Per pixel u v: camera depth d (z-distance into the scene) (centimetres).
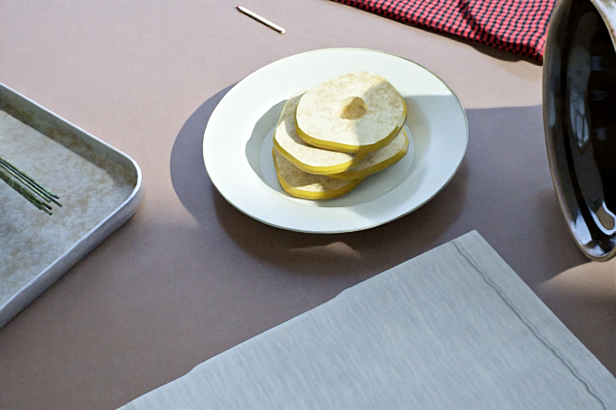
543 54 99.3
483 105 97.6
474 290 86.1
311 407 81.4
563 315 84.7
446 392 80.9
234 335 86.1
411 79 97.3
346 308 86.1
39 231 93.3
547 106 91.3
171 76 102.7
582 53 89.2
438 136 93.5
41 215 94.2
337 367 83.2
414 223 90.8
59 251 91.9
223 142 94.9
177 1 108.6
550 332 83.4
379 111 92.3
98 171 96.5
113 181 95.7
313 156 91.1
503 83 98.9
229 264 90.0
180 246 91.4
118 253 91.5
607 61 89.3
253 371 83.5
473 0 103.1
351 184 92.2
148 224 93.0
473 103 97.8
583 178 90.5
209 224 92.5
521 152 94.2
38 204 91.4
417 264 87.9
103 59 104.8
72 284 90.1
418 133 94.9
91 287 89.8
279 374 83.2
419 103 95.9
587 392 80.0
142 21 107.3
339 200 92.1
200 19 106.8
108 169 96.6
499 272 86.8
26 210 94.7
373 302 86.1
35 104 99.4
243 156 94.2
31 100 99.7
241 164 93.6
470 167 93.7
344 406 81.2
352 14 105.5
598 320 84.2
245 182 92.3
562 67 90.1
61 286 90.1
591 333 83.6
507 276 86.6
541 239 88.9
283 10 106.6
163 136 98.6
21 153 98.5
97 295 89.3
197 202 93.9
